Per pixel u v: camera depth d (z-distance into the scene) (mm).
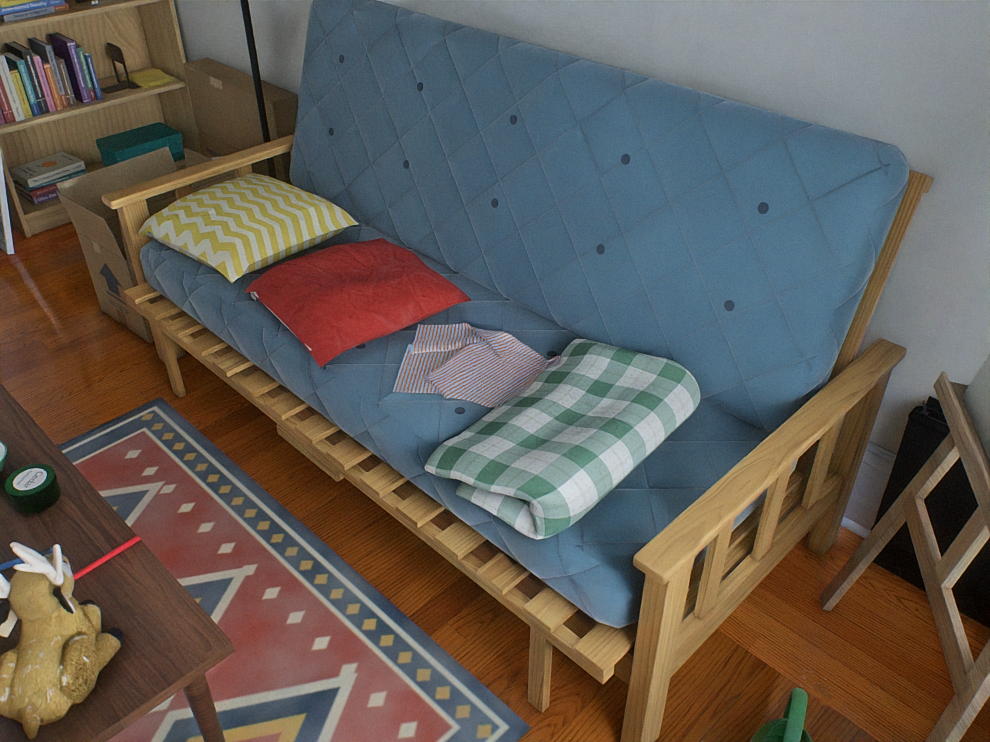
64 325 2900
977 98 1569
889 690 1796
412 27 2248
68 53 3277
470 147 2167
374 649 1872
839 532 2150
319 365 1921
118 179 2869
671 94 1795
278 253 2263
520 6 2238
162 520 2179
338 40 2441
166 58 3630
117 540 1527
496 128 2102
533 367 1942
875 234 1586
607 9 2052
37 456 1702
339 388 1914
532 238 2077
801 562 2071
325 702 1771
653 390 1721
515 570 1669
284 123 3090
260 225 2241
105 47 3591
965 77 1568
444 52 2178
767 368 1724
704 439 1748
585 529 1552
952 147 1634
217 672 1827
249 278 2263
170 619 1393
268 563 2066
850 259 1597
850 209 1572
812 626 1924
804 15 1727
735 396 1780
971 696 1310
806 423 1609
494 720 1738
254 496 2246
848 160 1564
